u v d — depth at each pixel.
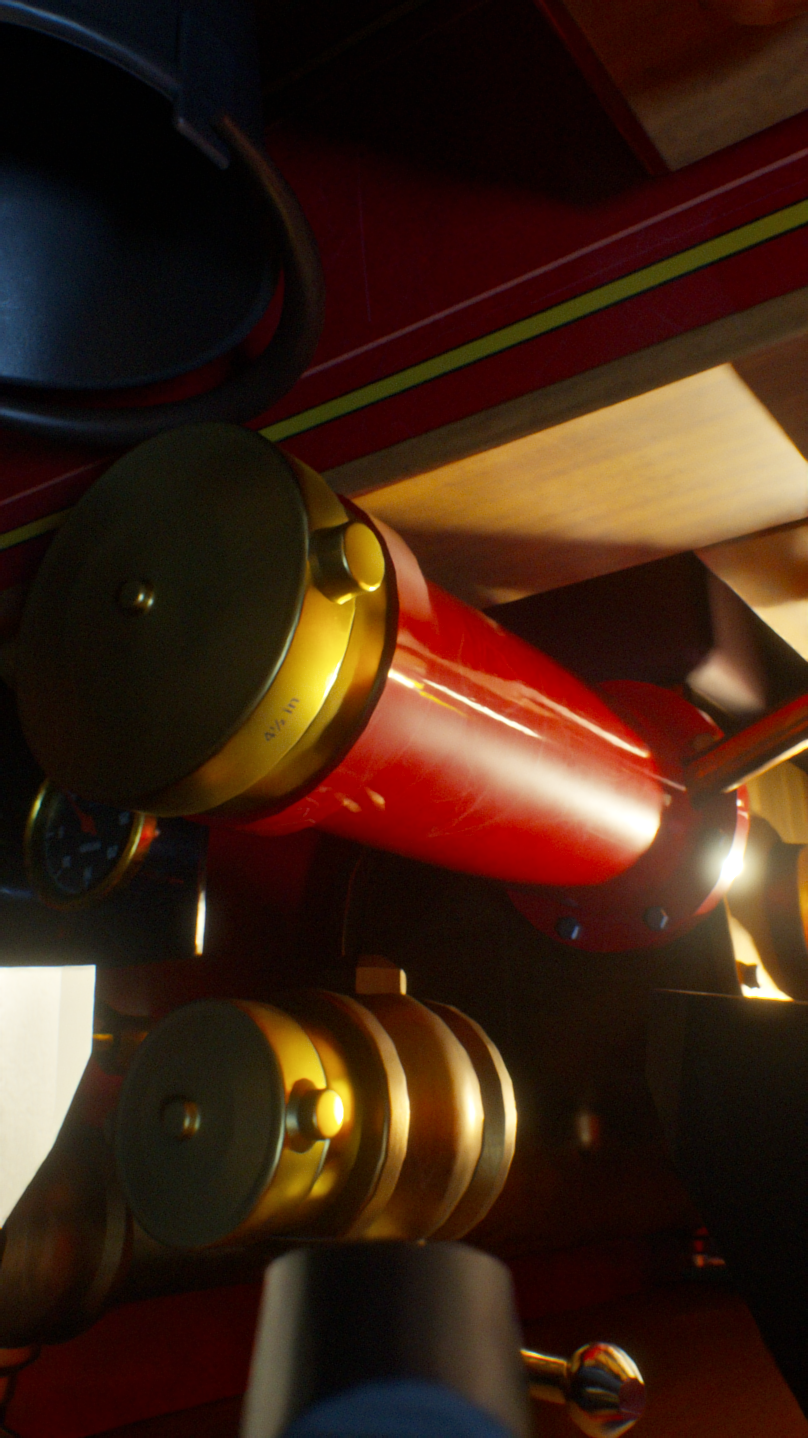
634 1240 1.483
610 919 0.807
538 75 0.624
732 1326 1.207
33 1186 0.661
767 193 0.522
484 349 0.585
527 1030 0.895
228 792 0.477
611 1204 0.941
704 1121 0.119
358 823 0.570
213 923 0.996
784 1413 0.829
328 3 0.748
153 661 0.480
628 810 0.710
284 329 0.541
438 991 0.927
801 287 0.484
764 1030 0.108
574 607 1.041
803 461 0.567
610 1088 0.894
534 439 0.543
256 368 0.572
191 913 0.602
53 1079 0.121
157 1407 0.851
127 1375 0.836
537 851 0.667
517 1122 0.877
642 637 0.995
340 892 0.984
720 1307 1.344
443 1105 0.546
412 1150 0.531
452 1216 0.581
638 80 0.453
